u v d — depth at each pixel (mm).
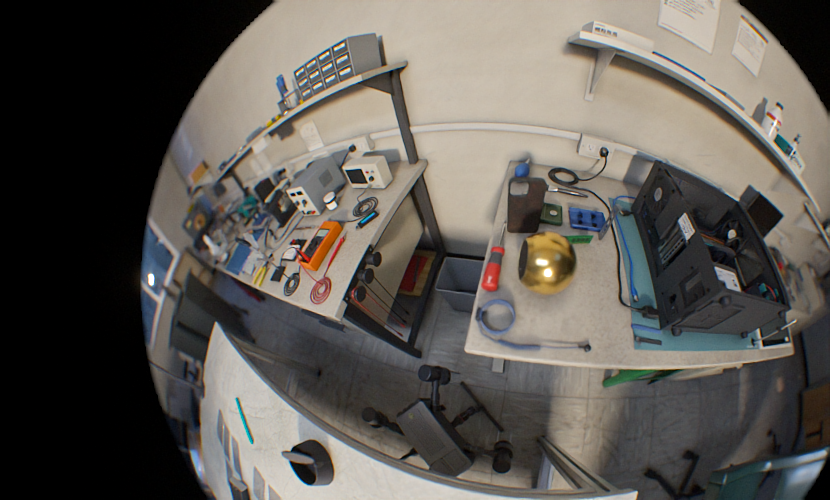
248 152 505
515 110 559
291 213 623
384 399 957
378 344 1108
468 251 1297
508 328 405
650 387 1003
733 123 312
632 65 332
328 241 509
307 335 1088
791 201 347
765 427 640
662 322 416
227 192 726
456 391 1011
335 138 625
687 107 370
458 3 226
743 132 311
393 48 338
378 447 818
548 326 428
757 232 356
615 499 217
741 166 425
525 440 895
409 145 658
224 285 1226
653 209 487
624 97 435
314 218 602
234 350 281
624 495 219
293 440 223
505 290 467
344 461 232
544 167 719
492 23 295
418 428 595
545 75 436
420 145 700
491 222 1055
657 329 420
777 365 904
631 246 540
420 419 612
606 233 561
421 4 209
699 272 310
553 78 441
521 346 408
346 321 592
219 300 687
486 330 416
